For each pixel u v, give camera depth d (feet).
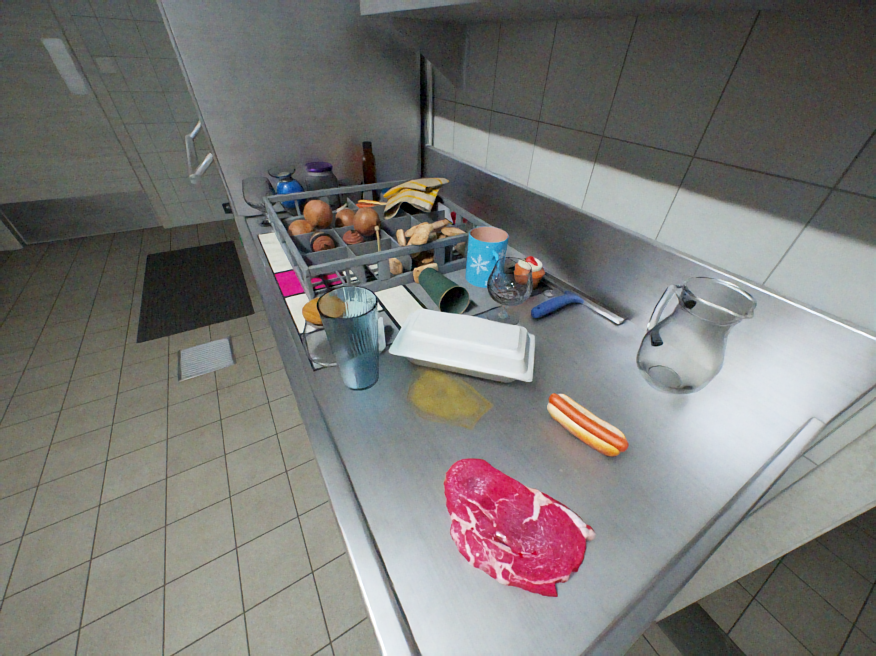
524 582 1.202
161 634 3.190
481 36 3.082
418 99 4.116
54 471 4.321
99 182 8.832
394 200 3.379
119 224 9.492
